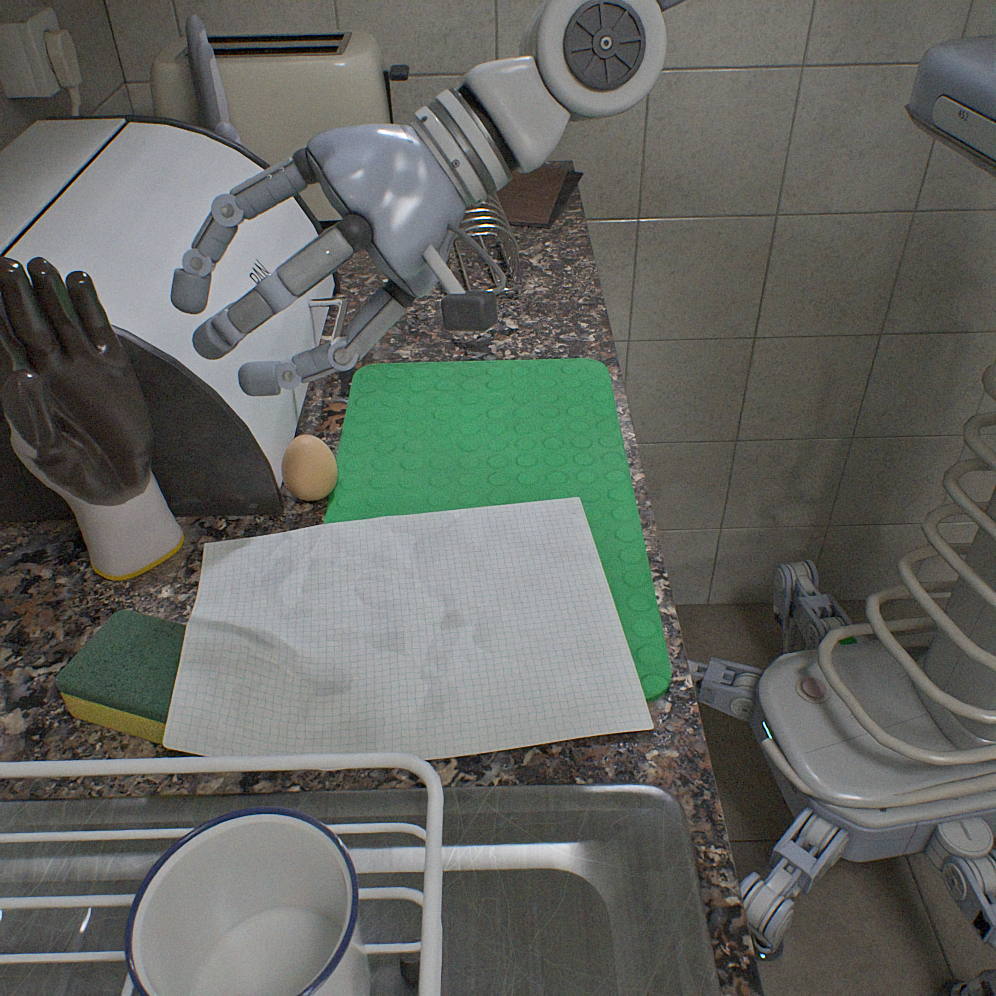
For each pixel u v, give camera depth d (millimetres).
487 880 473
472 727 540
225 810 498
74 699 536
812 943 1331
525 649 582
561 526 674
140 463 608
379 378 839
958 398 1556
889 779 1218
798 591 1563
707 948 437
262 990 405
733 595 1846
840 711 1305
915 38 1198
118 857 480
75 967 442
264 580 641
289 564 651
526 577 633
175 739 498
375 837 486
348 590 626
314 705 550
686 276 1405
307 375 537
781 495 1683
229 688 532
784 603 1580
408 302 532
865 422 1584
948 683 1255
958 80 750
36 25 887
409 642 588
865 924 1351
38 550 671
